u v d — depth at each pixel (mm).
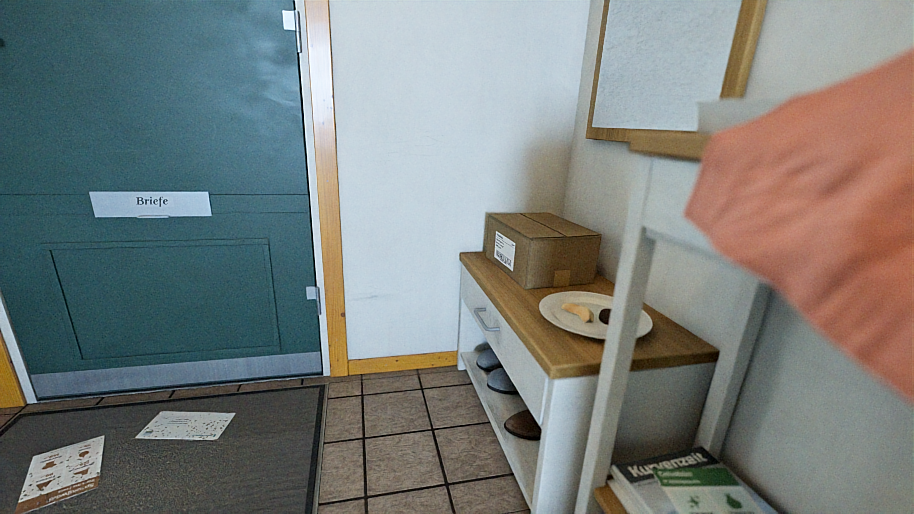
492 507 1006
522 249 1121
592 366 788
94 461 1084
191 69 1109
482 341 1540
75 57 1047
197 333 1346
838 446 652
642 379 828
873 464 608
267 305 1366
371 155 1279
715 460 807
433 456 1153
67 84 1061
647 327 898
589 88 1293
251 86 1152
